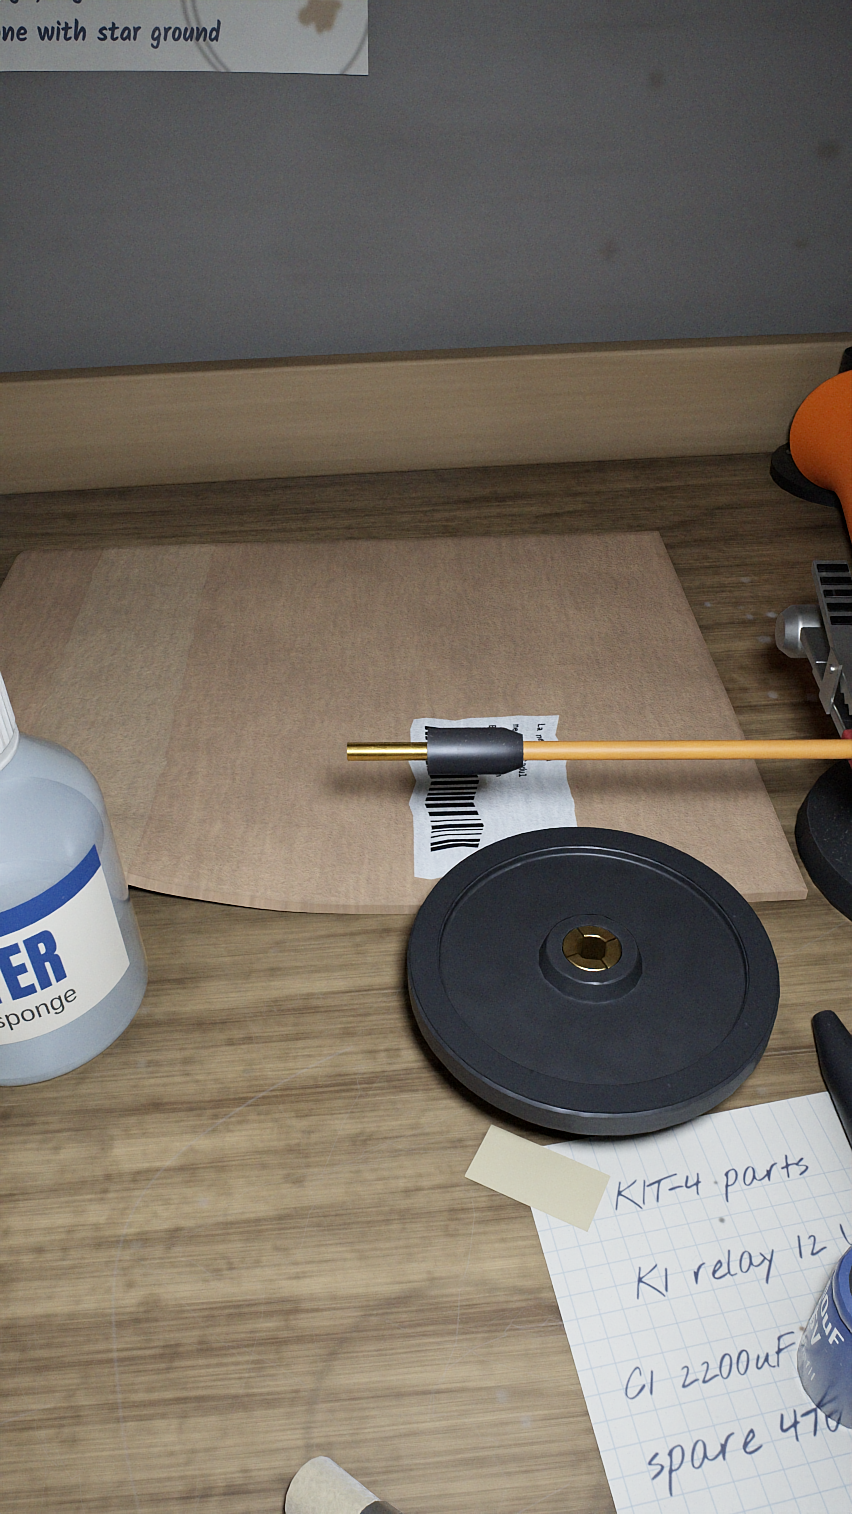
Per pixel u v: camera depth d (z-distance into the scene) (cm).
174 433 51.7
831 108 47.7
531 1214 24.6
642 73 46.3
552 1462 20.7
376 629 42.4
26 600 44.6
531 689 39.2
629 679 39.6
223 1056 28.0
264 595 44.5
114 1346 22.5
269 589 44.9
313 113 46.2
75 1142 26.1
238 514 50.9
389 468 53.7
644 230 50.3
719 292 52.4
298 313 51.4
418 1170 25.5
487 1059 22.9
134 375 49.9
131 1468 20.7
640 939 25.7
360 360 50.7
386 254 50.1
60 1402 21.7
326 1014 28.9
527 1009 24.2
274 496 52.3
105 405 50.6
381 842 33.3
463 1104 26.8
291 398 51.1
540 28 44.9
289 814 34.3
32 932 24.2
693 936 25.8
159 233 48.7
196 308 50.9
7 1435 21.2
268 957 30.5
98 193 47.4
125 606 44.1
